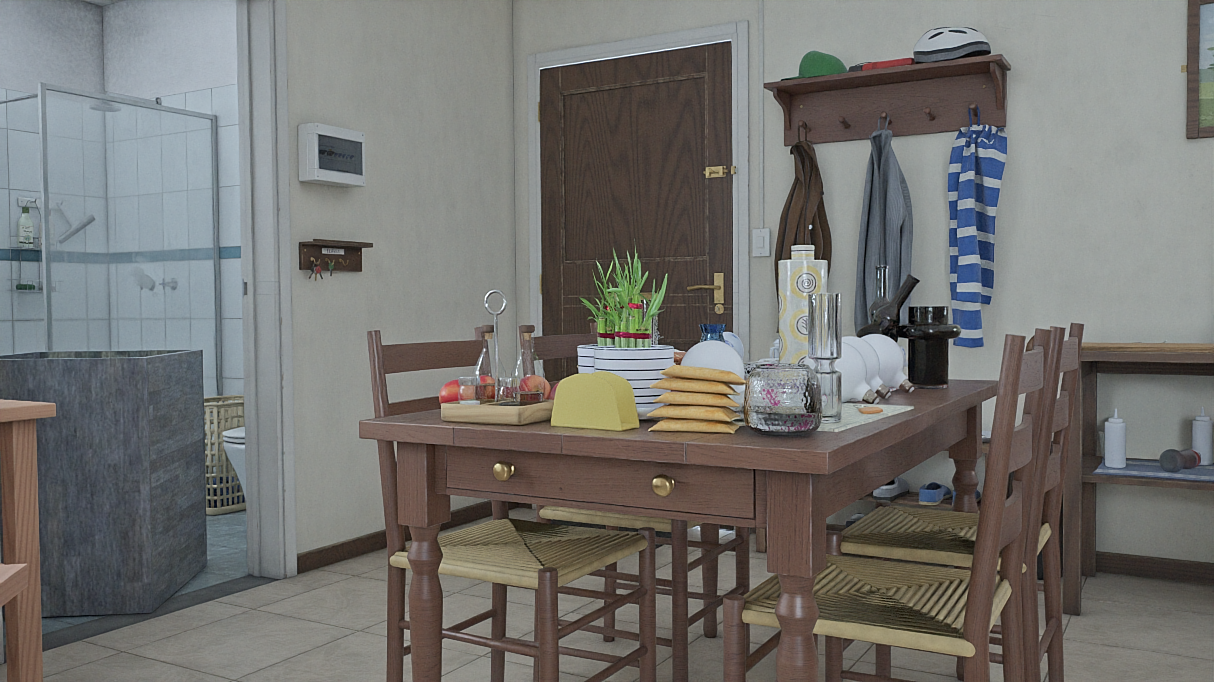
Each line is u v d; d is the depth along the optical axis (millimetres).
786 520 1454
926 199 3830
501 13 4666
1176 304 3430
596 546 2092
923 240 3840
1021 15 3642
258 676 2631
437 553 1821
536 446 1605
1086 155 3553
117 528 3162
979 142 3668
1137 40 3462
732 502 1518
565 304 4632
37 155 5247
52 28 5310
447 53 4336
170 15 5268
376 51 3962
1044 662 2683
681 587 2341
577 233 4602
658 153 4384
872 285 3789
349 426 3855
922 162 3832
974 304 3619
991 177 3624
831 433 1555
